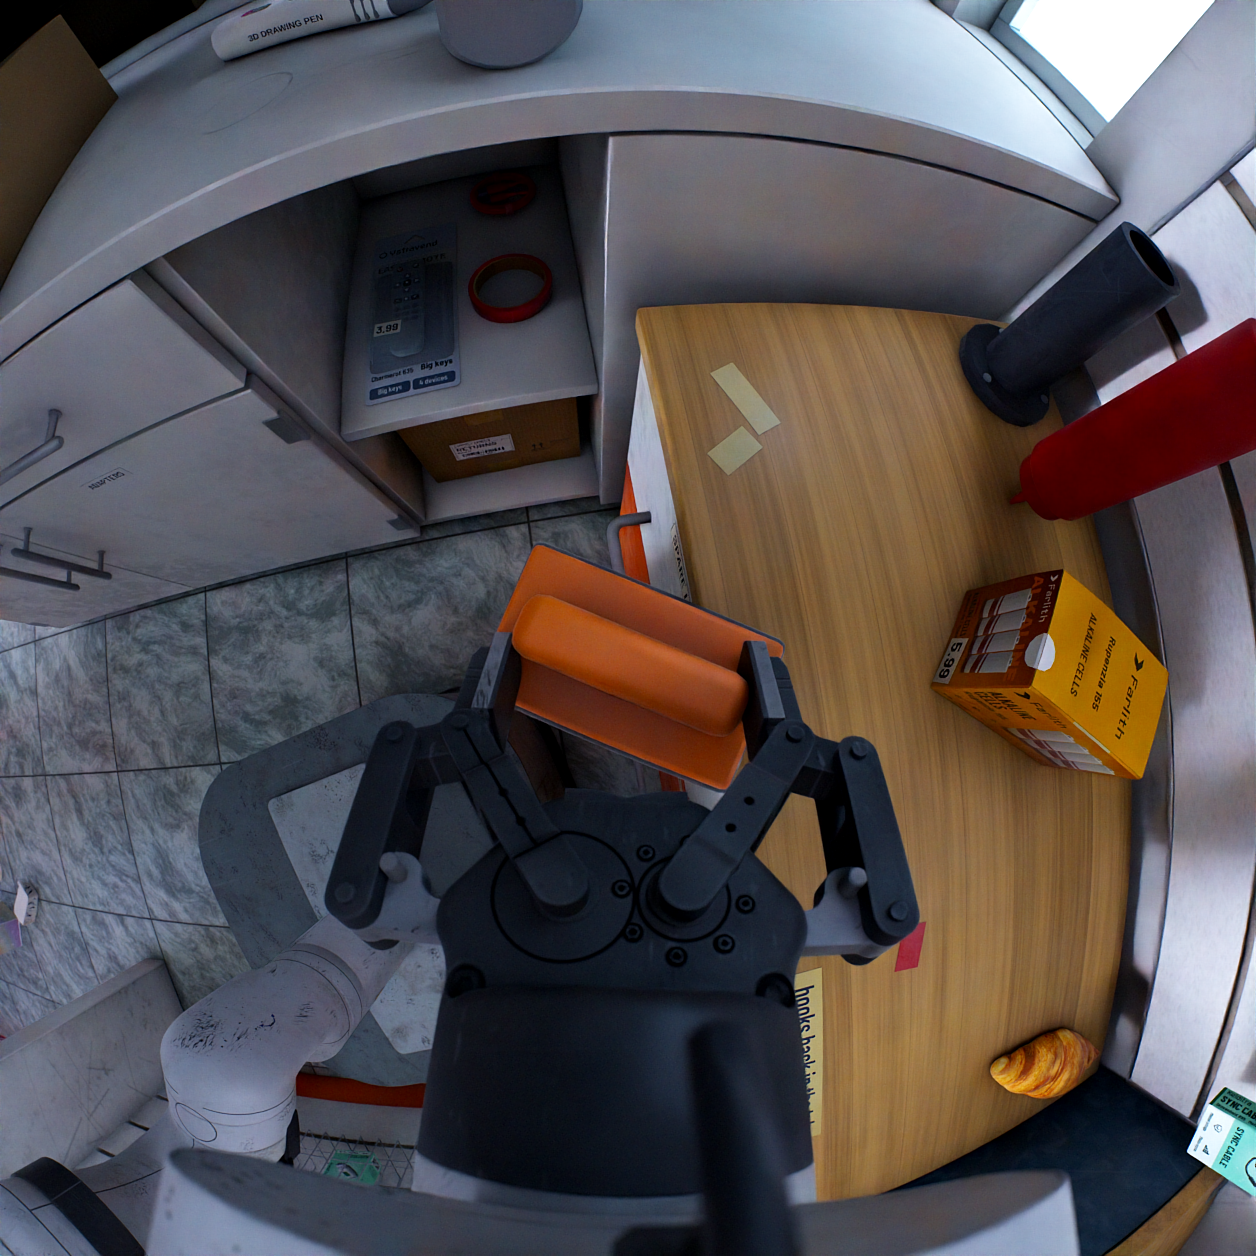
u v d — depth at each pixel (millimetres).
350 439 473
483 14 123
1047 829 273
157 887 720
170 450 343
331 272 427
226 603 799
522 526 845
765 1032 66
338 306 451
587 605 190
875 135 185
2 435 208
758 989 88
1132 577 288
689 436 286
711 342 295
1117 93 157
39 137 106
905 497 291
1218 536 195
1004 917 264
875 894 100
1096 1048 253
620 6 173
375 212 495
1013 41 202
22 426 215
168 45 170
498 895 101
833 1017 252
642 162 207
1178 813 234
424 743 138
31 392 194
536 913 99
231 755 769
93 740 743
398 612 818
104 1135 326
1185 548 224
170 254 188
